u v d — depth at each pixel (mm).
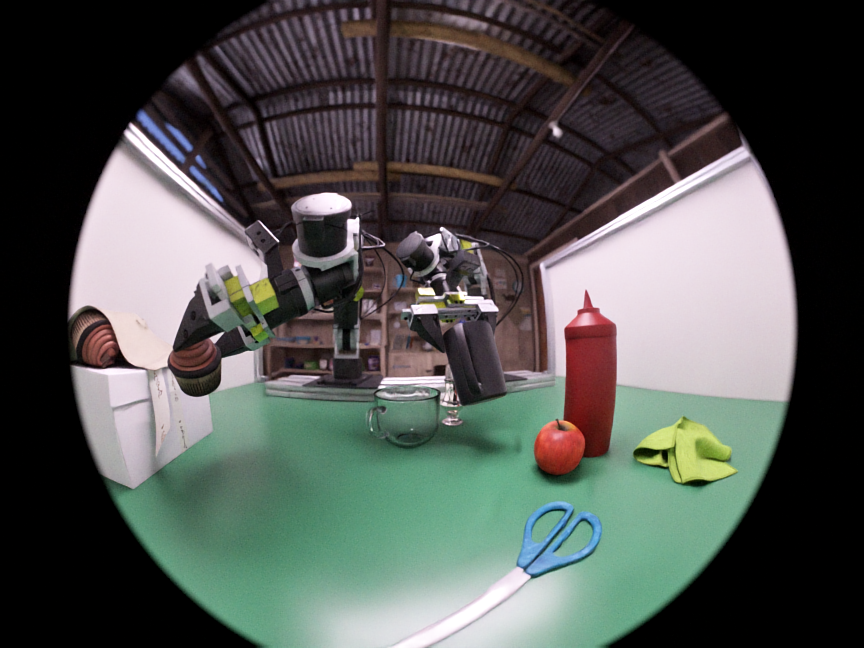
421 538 113
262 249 174
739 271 134
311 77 732
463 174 1634
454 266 356
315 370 2216
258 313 158
